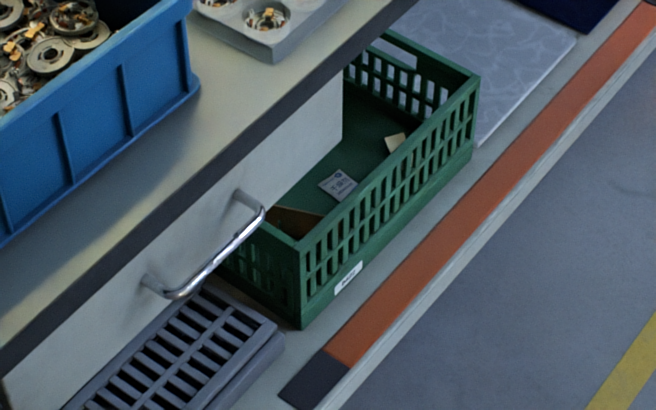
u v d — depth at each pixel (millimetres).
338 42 1094
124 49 934
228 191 1105
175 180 989
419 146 1695
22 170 919
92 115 955
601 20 2083
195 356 1594
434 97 1829
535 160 1873
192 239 1093
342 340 1662
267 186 1162
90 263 935
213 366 1584
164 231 1047
